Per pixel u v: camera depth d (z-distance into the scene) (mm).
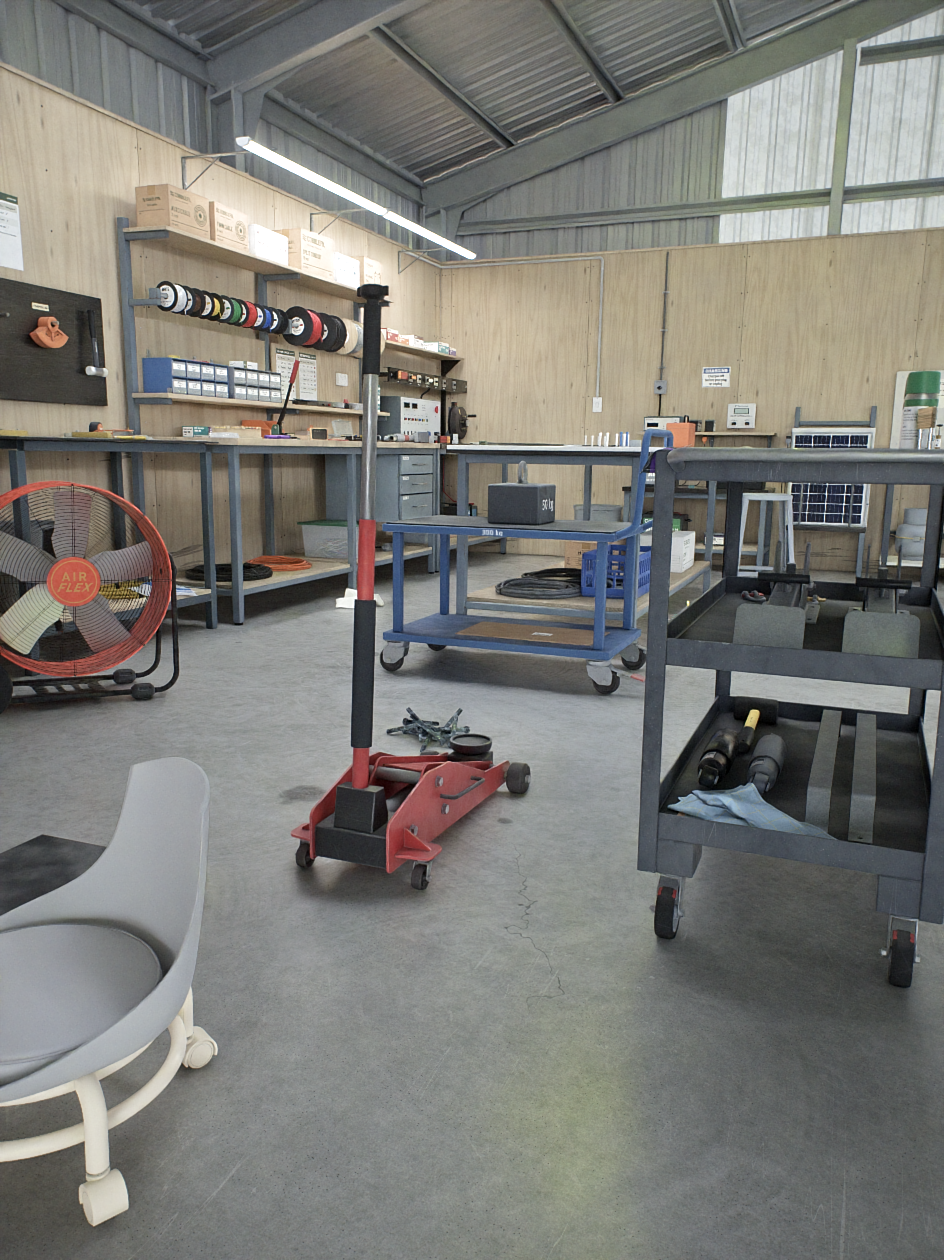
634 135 7690
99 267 4738
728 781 2070
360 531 1939
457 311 8291
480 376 8307
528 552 8399
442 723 3204
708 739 2369
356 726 1976
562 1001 1604
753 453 1517
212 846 2202
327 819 2051
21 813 2389
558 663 4131
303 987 1635
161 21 5400
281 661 4099
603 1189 1205
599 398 7947
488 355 8251
